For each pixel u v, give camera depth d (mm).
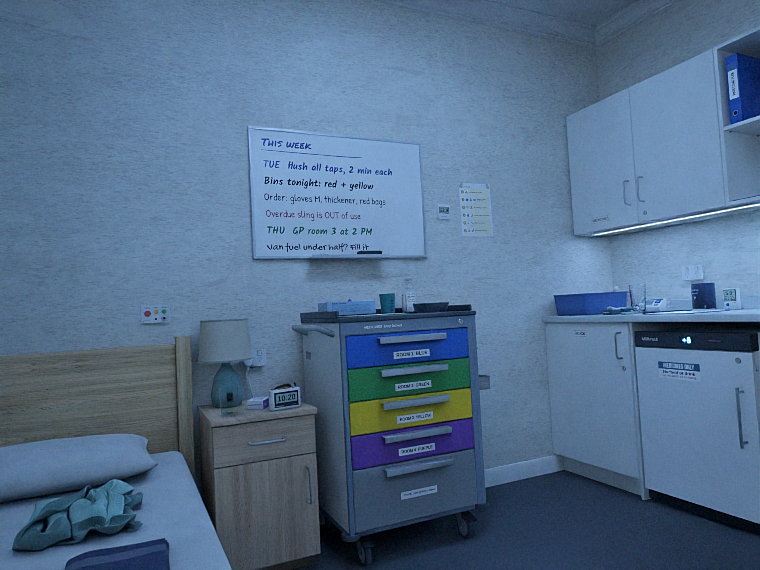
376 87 2806
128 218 2268
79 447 1765
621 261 3369
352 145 2714
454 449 2228
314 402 2366
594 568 1980
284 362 2509
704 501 2325
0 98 2103
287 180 2559
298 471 2064
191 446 2239
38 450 1726
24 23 2153
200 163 2407
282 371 2503
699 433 2337
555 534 2284
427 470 2169
